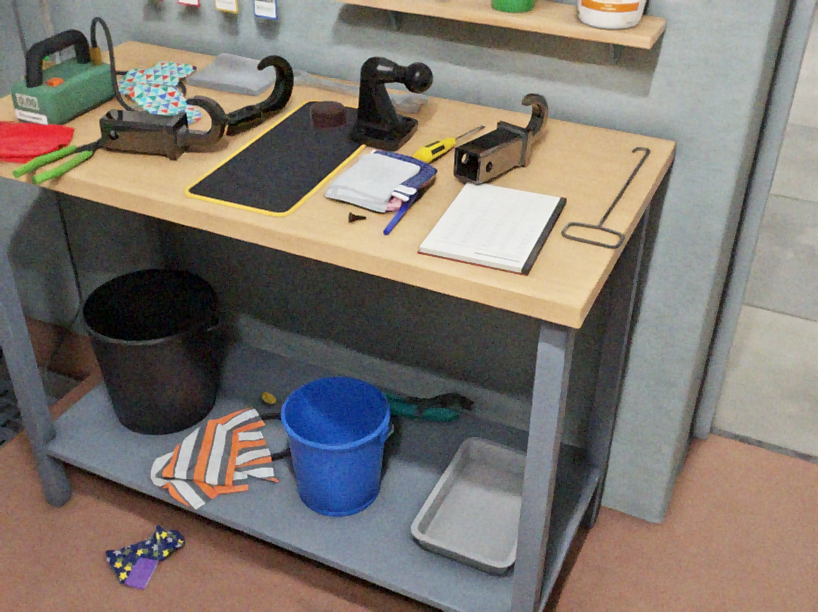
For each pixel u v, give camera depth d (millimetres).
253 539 1995
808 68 4377
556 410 1309
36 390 1903
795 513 2069
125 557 1940
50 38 1587
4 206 2473
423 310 2027
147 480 1887
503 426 2029
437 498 1805
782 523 2044
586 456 1929
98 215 2328
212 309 1924
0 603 1855
